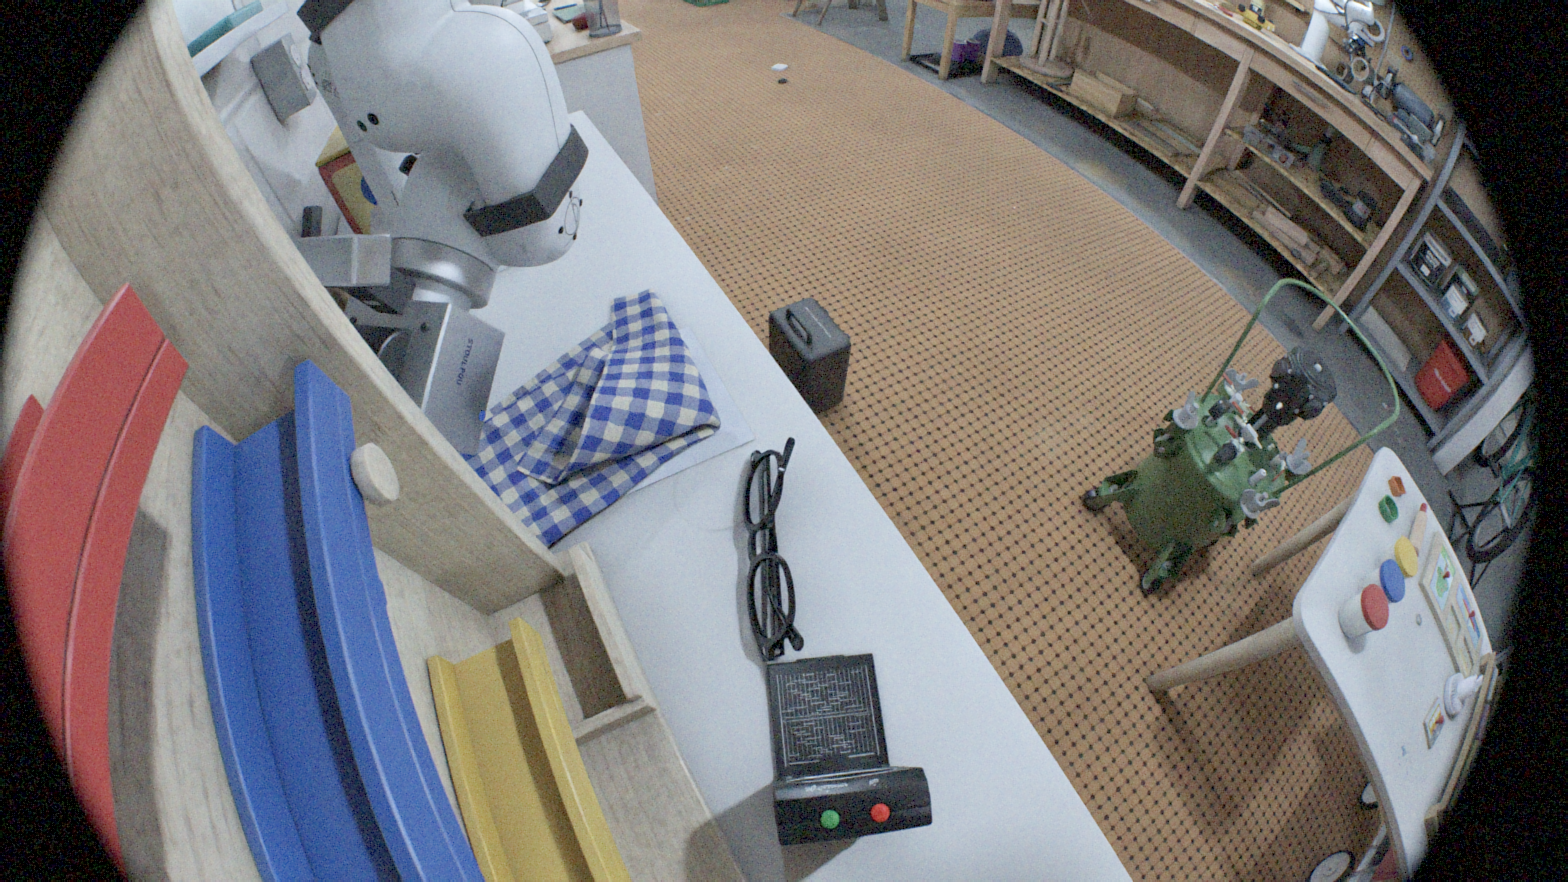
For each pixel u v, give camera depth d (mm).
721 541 341
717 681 295
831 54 2721
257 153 383
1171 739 880
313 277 123
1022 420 1312
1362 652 488
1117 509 1170
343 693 84
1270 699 886
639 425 350
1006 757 265
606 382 365
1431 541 555
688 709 287
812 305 1208
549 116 248
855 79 2491
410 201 277
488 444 381
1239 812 765
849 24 3119
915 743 273
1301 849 672
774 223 1763
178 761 61
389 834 74
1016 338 1463
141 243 73
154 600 75
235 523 110
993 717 278
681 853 233
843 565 331
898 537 340
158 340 58
